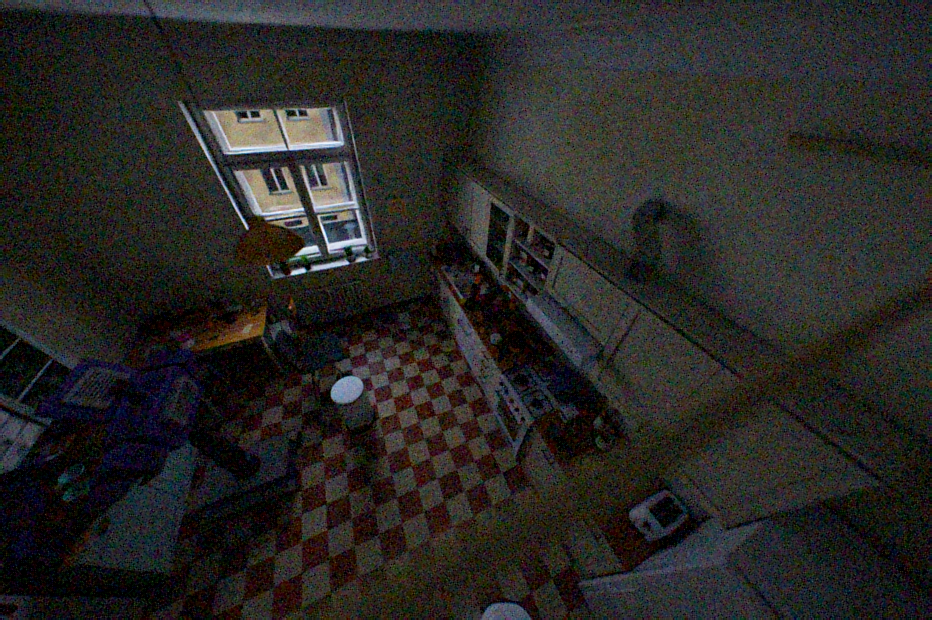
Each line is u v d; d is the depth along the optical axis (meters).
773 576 0.976
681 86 1.260
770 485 1.066
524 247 2.208
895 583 0.970
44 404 1.333
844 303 0.985
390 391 3.348
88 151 2.187
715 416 0.189
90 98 2.033
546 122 2.065
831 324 1.025
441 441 2.925
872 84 0.831
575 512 0.148
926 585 0.974
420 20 1.498
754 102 1.063
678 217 1.406
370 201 3.283
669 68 1.279
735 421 0.190
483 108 2.794
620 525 1.711
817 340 0.249
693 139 1.268
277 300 3.604
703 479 1.309
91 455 1.952
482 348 2.924
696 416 0.190
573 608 2.052
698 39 1.144
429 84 2.792
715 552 1.091
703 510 1.676
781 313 1.143
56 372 1.949
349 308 3.944
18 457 1.596
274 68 2.303
